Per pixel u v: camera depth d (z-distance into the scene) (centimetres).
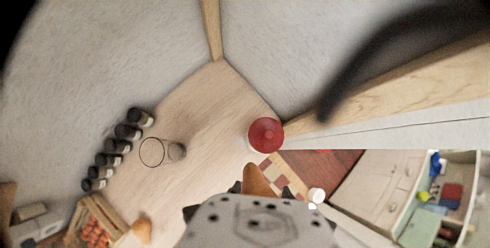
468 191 46.3
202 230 6.4
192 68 36.2
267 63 27.6
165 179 38.2
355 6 7.9
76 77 10.0
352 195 121.8
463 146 6.7
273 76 30.1
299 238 6.6
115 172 33.6
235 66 40.0
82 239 25.8
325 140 33.0
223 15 22.4
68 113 11.9
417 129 11.5
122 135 26.4
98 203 28.6
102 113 19.9
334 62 15.8
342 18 10.0
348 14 9.2
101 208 30.0
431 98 6.4
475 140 5.2
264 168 133.5
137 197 35.9
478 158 38.1
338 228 100.9
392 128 15.0
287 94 31.8
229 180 42.7
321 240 6.6
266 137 29.3
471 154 49.6
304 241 6.4
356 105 14.4
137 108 29.8
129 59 17.2
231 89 41.3
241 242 5.9
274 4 13.8
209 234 6.2
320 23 12.4
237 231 6.7
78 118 14.6
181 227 39.8
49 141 10.1
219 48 34.4
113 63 14.8
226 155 42.2
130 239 35.1
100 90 16.0
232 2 17.6
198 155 40.3
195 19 21.0
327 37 13.4
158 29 16.9
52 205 14.7
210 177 41.4
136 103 28.1
